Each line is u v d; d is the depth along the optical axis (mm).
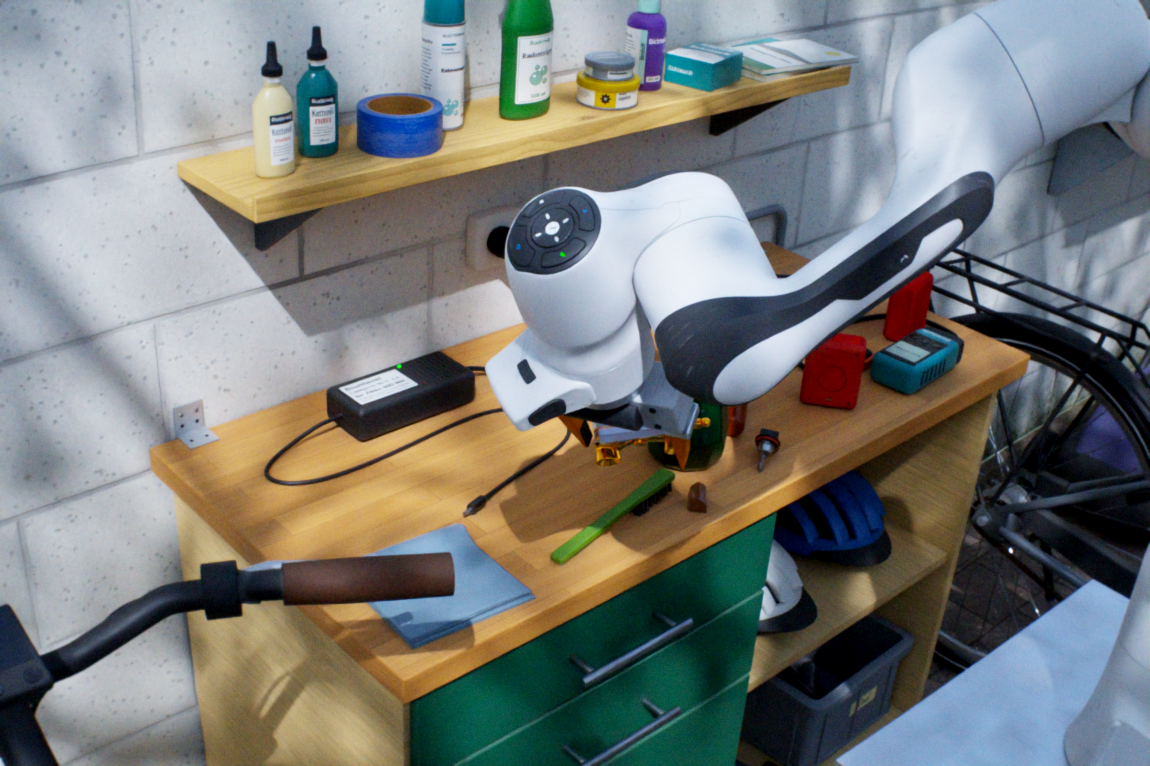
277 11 1493
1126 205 3357
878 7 2279
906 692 2298
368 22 1584
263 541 1444
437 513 1515
